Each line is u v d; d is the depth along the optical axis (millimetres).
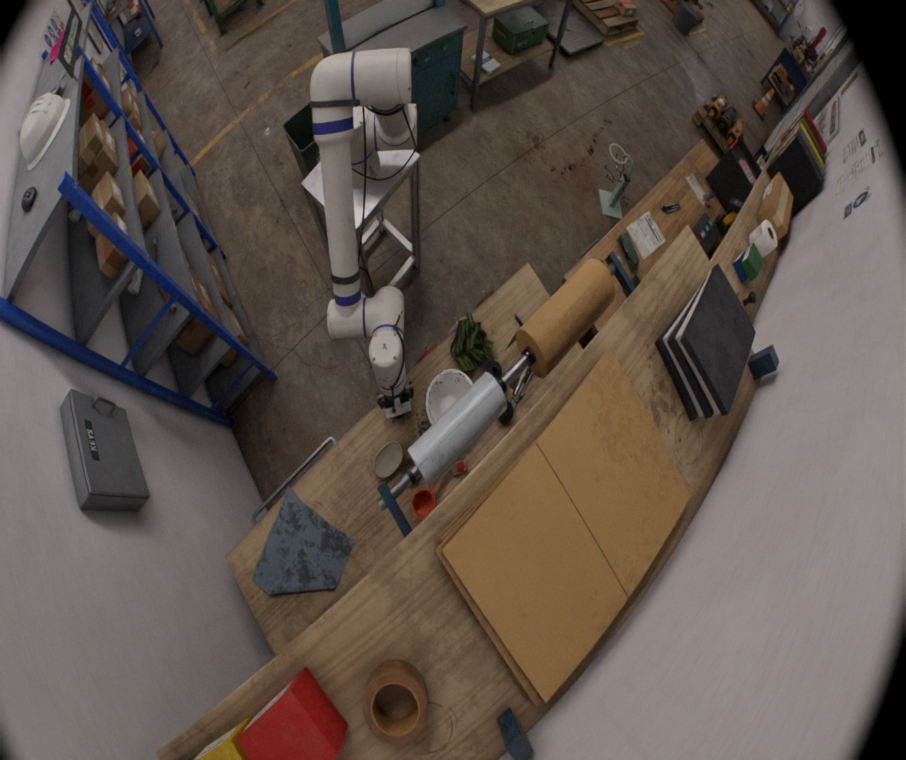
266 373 2115
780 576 286
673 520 540
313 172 1512
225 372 2108
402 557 559
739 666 267
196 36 2905
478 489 577
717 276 542
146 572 868
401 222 2450
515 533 536
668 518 541
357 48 1789
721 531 468
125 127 1129
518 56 2504
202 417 1850
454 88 2239
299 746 428
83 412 761
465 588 530
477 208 2480
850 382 294
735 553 402
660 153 2666
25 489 475
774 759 145
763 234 808
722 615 350
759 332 760
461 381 1332
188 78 2763
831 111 867
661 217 1491
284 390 2260
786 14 3224
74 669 427
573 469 552
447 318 2349
